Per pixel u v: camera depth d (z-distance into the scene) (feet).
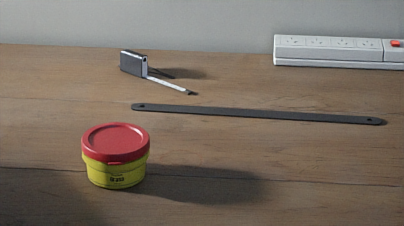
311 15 5.930
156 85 5.581
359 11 5.898
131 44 6.100
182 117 5.234
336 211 4.436
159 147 4.939
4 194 4.527
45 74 5.692
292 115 5.250
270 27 5.984
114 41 6.098
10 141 4.975
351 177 4.704
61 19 6.056
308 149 4.942
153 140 5.003
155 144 4.966
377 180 4.683
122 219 4.354
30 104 5.347
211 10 5.960
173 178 4.672
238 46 6.055
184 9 5.970
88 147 4.512
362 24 5.934
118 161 4.474
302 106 5.369
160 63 5.852
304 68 5.816
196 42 6.063
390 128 5.155
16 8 6.044
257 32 6.005
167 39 6.067
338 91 5.543
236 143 4.987
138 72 5.644
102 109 5.305
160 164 4.788
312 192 4.577
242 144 4.978
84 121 5.178
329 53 5.775
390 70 5.807
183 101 5.404
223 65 5.839
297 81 5.654
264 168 4.767
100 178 4.554
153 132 5.079
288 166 4.788
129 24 6.040
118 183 4.552
